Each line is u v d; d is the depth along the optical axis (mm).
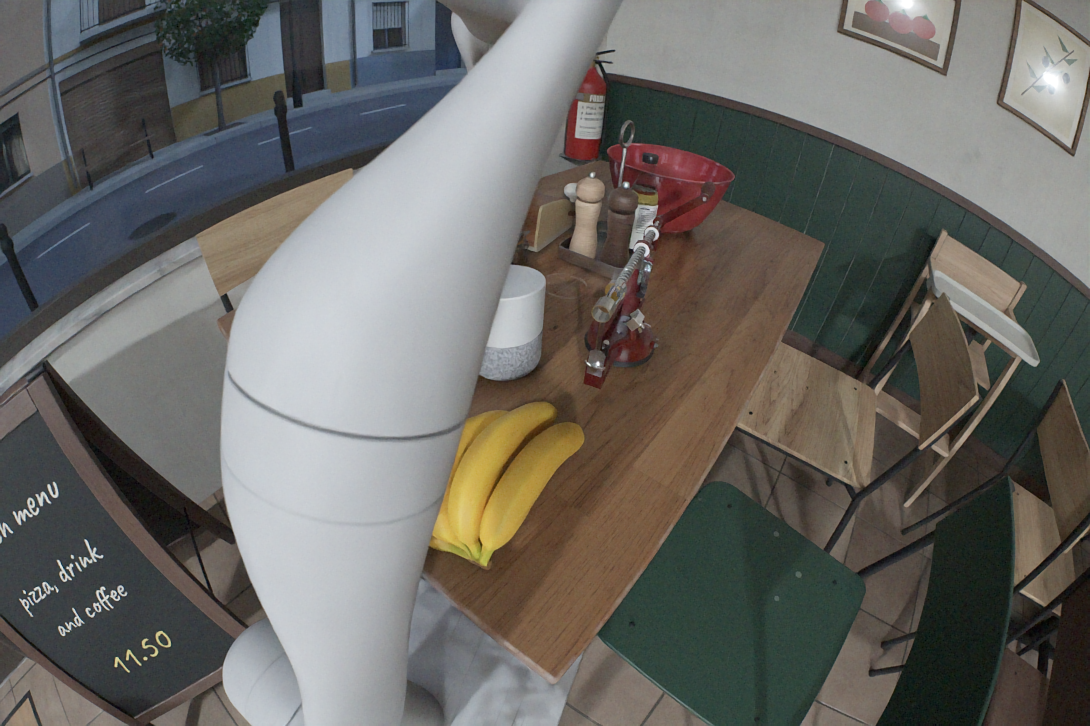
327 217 105
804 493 1312
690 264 819
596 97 1550
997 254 1052
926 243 1253
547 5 95
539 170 126
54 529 337
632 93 1701
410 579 153
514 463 355
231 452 112
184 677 543
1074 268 806
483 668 454
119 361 723
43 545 317
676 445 490
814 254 948
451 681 437
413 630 480
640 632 587
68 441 353
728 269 822
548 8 95
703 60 1436
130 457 546
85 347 624
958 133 955
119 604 436
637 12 1451
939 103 946
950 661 290
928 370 768
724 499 773
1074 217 728
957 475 1365
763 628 586
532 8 98
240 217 823
